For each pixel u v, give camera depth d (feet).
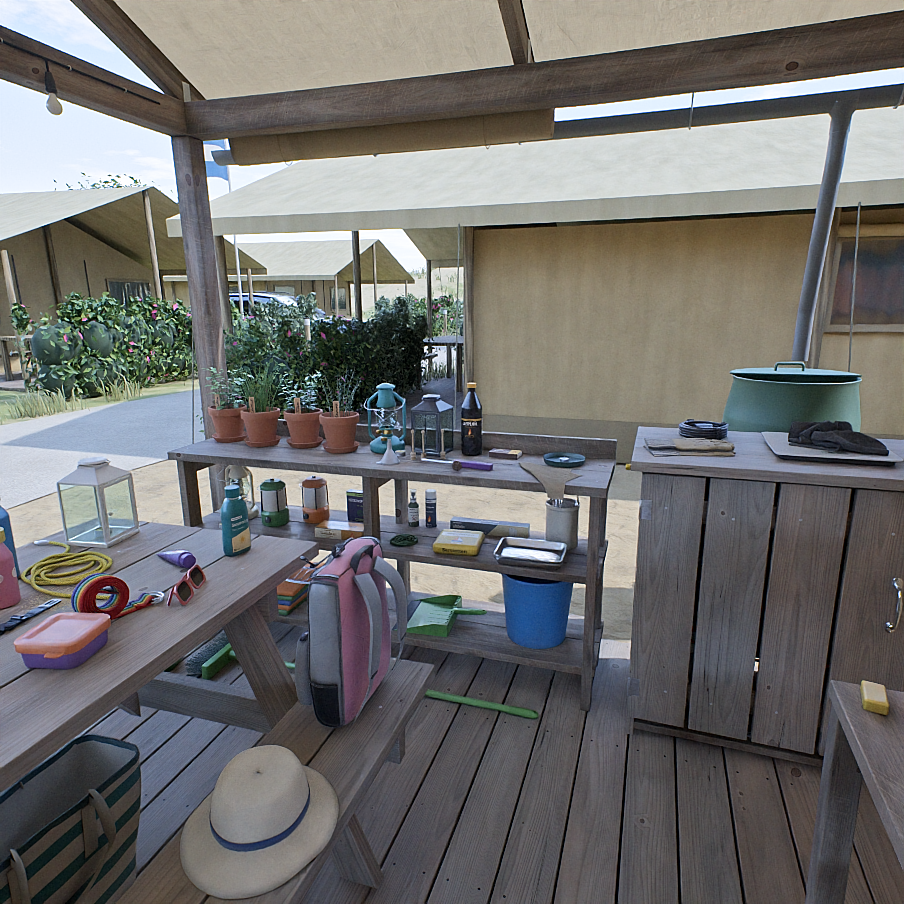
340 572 4.325
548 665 7.096
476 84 7.198
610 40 7.053
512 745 6.540
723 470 5.604
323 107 7.803
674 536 5.973
